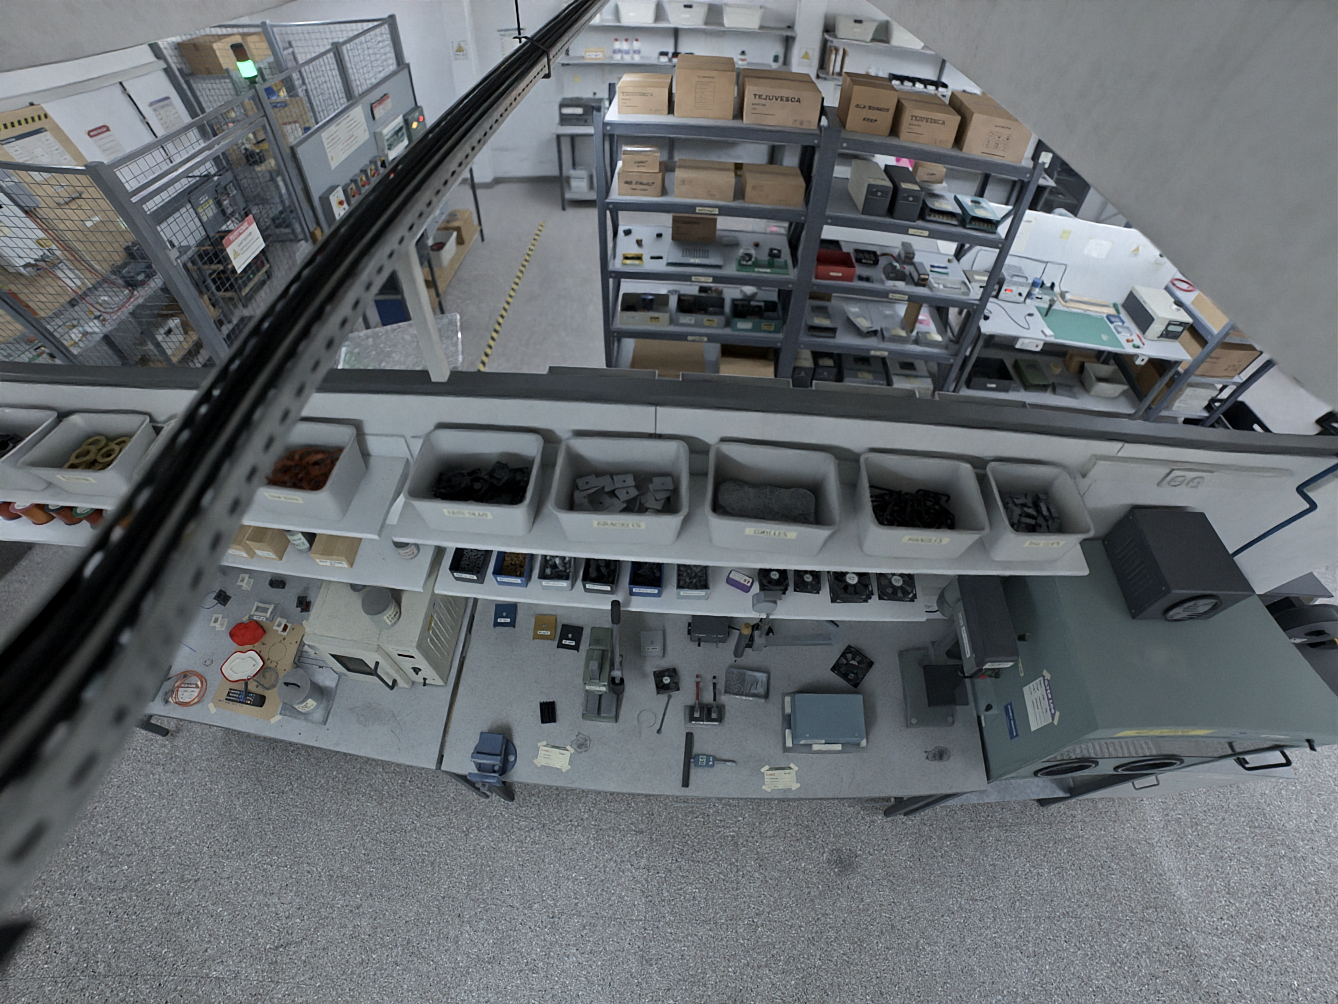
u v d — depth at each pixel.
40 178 3.467
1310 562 1.847
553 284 5.173
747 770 1.871
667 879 2.351
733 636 2.188
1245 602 1.587
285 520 1.480
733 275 3.449
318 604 1.816
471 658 2.098
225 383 0.745
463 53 5.271
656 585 1.802
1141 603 1.519
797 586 1.783
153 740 2.571
